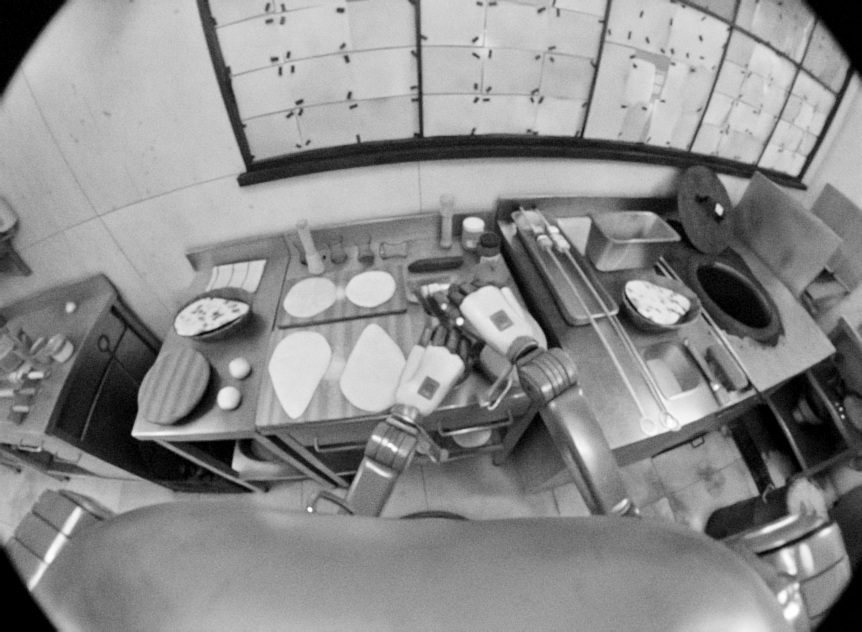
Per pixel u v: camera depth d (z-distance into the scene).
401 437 0.549
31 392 0.638
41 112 0.476
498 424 0.831
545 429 0.985
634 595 0.061
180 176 0.829
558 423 0.482
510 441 1.131
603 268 0.978
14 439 0.669
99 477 1.088
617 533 0.095
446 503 1.327
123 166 0.732
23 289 0.892
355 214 1.095
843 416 0.882
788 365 0.722
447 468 1.434
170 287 1.155
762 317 0.948
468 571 0.078
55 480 1.152
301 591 0.066
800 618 0.062
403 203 1.095
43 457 1.224
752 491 1.195
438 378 0.603
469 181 1.066
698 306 0.817
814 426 1.195
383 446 0.532
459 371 0.617
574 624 0.056
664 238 0.887
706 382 0.709
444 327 0.663
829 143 0.945
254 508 0.118
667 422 0.640
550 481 1.030
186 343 0.870
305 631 0.054
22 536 0.084
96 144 0.642
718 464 1.331
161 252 1.019
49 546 0.091
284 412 0.714
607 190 1.162
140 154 0.728
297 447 0.861
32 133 0.502
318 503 1.312
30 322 0.937
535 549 0.088
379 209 1.097
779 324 0.826
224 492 1.271
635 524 0.107
